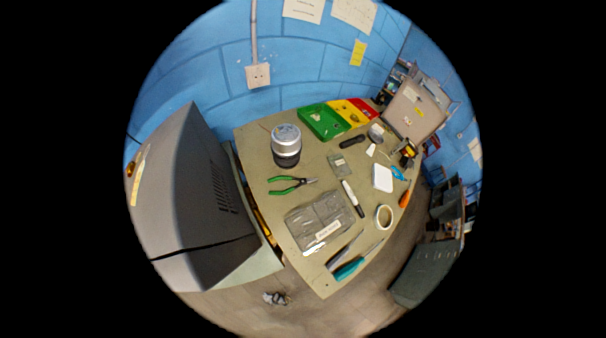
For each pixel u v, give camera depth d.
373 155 0.411
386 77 0.593
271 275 0.659
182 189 0.073
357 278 0.670
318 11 0.112
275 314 0.384
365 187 0.334
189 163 0.104
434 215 0.900
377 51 0.325
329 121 0.469
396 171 0.387
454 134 0.598
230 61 0.178
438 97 0.243
